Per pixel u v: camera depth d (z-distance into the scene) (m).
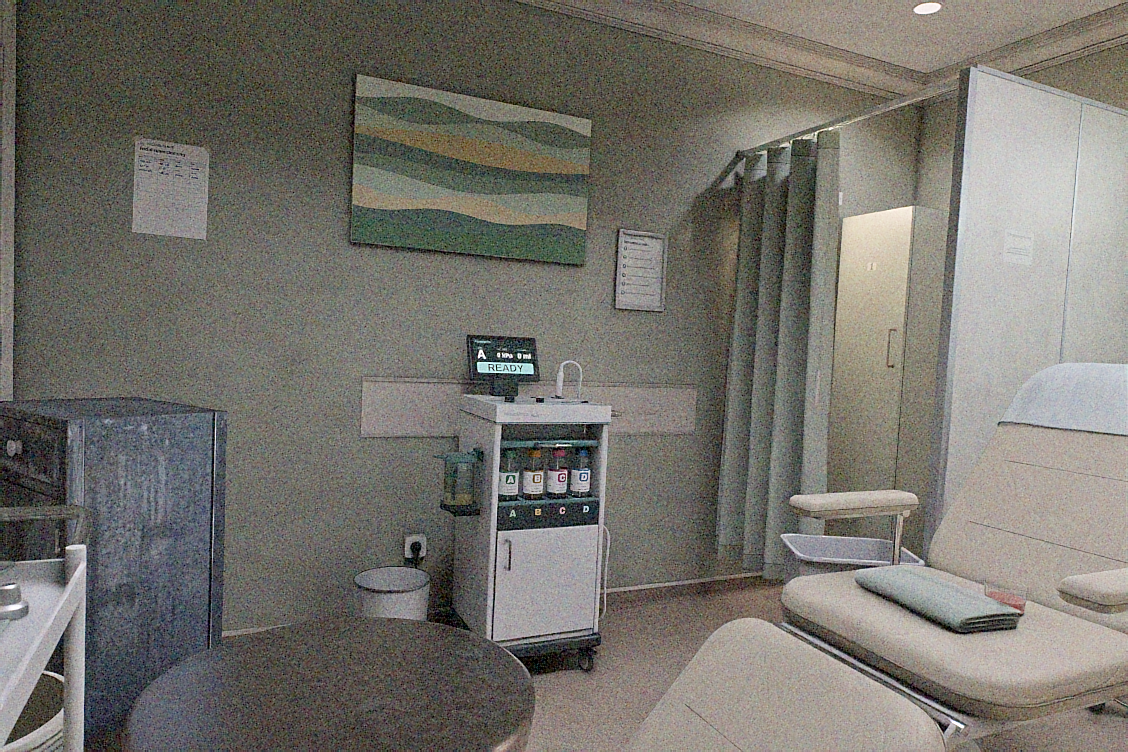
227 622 2.520
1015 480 1.897
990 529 1.857
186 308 2.401
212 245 2.420
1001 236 2.381
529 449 2.429
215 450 1.820
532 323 2.921
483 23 2.752
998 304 2.398
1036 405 1.999
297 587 2.610
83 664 0.934
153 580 1.718
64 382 2.273
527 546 2.389
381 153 2.606
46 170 2.216
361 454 2.673
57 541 1.566
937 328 3.289
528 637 2.422
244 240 2.459
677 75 3.123
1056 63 3.131
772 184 3.004
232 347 2.467
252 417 2.508
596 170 2.993
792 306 2.908
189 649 1.803
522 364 2.706
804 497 1.842
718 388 3.328
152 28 2.306
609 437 3.106
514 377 2.672
